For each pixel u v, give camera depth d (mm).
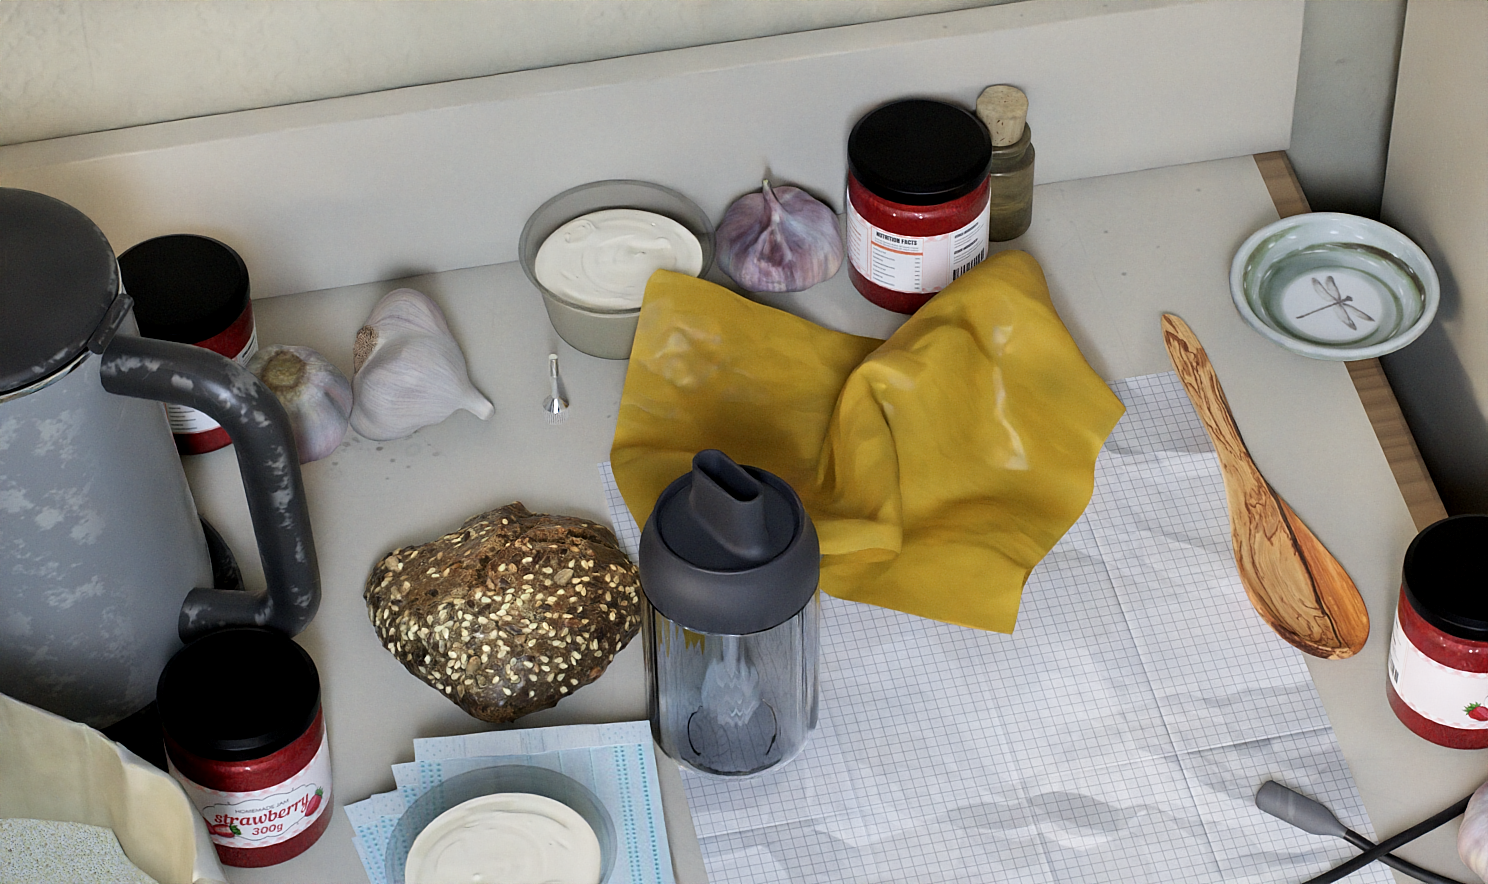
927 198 1825
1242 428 1827
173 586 1661
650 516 1622
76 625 1626
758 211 1869
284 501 1597
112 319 1566
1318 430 1826
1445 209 1864
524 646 1696
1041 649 1735
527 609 1702
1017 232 1913
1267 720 1705
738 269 1870
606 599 1718
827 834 1665
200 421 1802
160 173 1825
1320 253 1892
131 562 1630
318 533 1786
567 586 1713
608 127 1861
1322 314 1866
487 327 1877
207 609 1666
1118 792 1679
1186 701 1713
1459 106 1821
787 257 1861
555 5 1830
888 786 1682
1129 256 1907
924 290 1865
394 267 1894
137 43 1795
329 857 1659
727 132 1878
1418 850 1657
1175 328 1862
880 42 1862
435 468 1814
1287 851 1656
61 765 1525
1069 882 1646
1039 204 1933
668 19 1849
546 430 1830
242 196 1844
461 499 1800
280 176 1841
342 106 1834
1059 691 1718
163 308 1771
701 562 1597
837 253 1875
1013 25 1870
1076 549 1775
